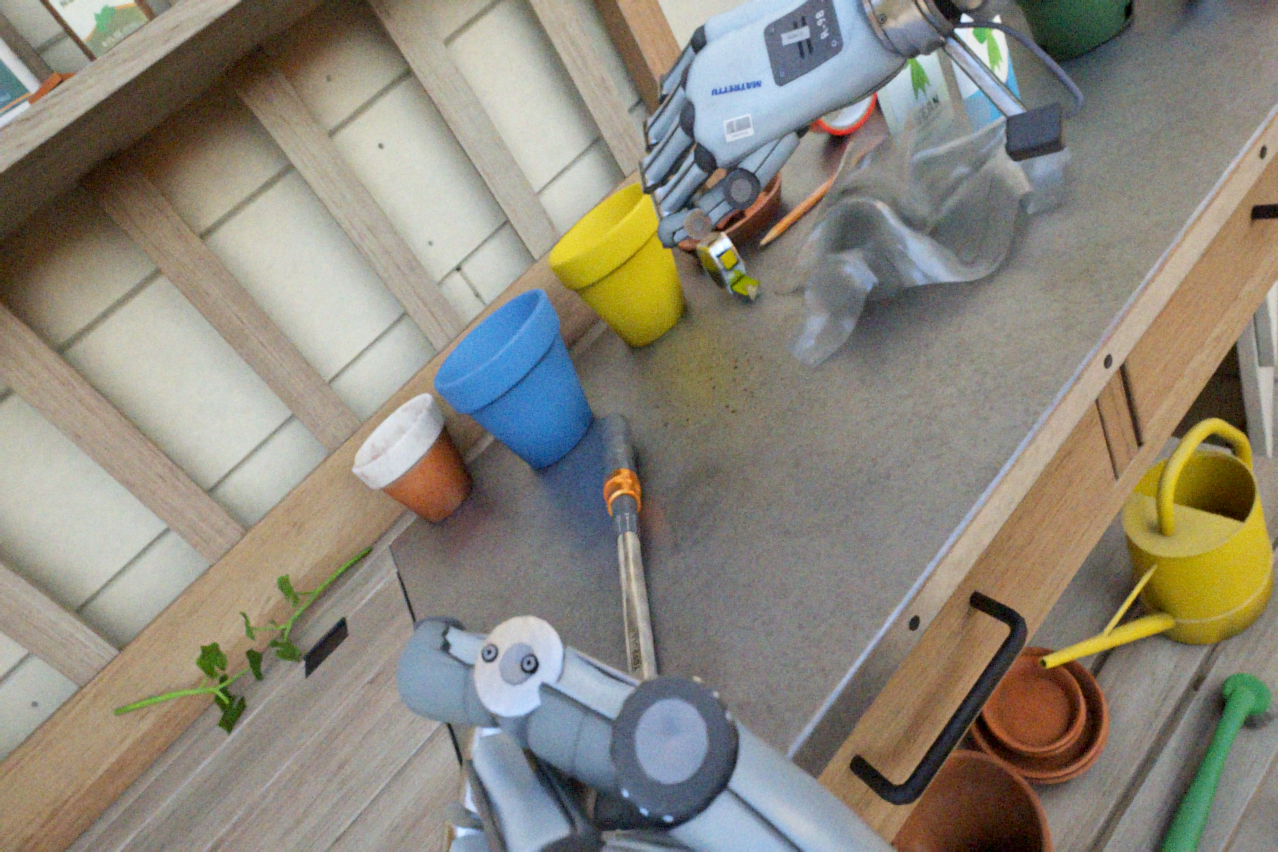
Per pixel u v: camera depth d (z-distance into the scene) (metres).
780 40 0.375
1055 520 0.411
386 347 0.783
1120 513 1.006
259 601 0.721
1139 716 0.818
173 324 0.682
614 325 0.699
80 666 0.660
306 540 0.733
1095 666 0.895
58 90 0.472
